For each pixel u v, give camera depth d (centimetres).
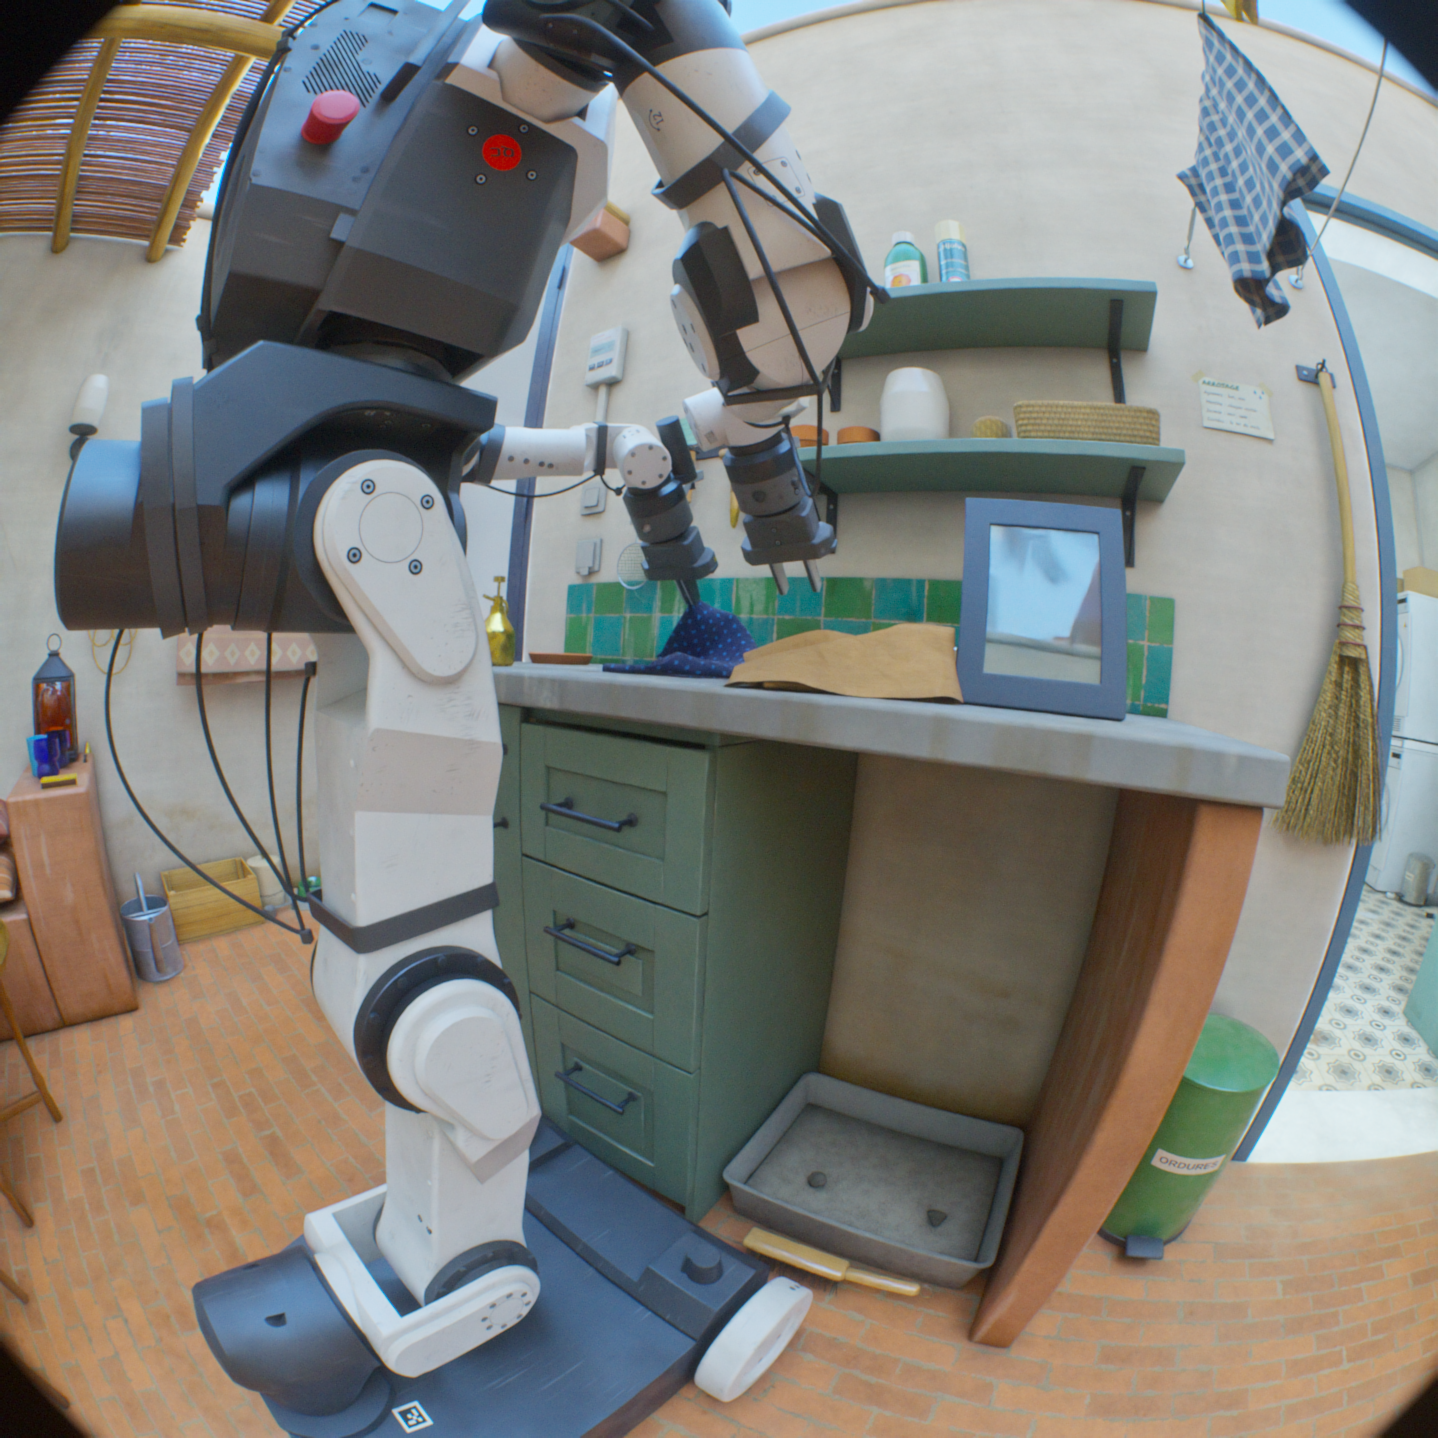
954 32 70.1
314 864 188.1
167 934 106.2
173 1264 32.8
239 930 141.0
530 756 79.1
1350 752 59.7
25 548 75.4
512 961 86.5
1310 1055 92.5
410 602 30.5
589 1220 59.3
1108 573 57.5
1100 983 67.1
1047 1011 93.8
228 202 17.8
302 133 14.2
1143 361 74.4
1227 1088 54.1
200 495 20.5
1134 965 50.3
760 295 31.5
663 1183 75.1
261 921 149.2
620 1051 75.8
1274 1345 23.2
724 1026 75.5
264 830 168.9
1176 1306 42.5
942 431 86.3
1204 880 38.7
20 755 82.6
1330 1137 61.6
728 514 120.7
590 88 22.4
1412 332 82.2
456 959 37.5
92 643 103.2
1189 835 40.2
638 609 133.6
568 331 142.0
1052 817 92.7
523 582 156.5
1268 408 62.8
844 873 112.2
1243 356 63.2
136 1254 29.1
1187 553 76.3
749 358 34.8
